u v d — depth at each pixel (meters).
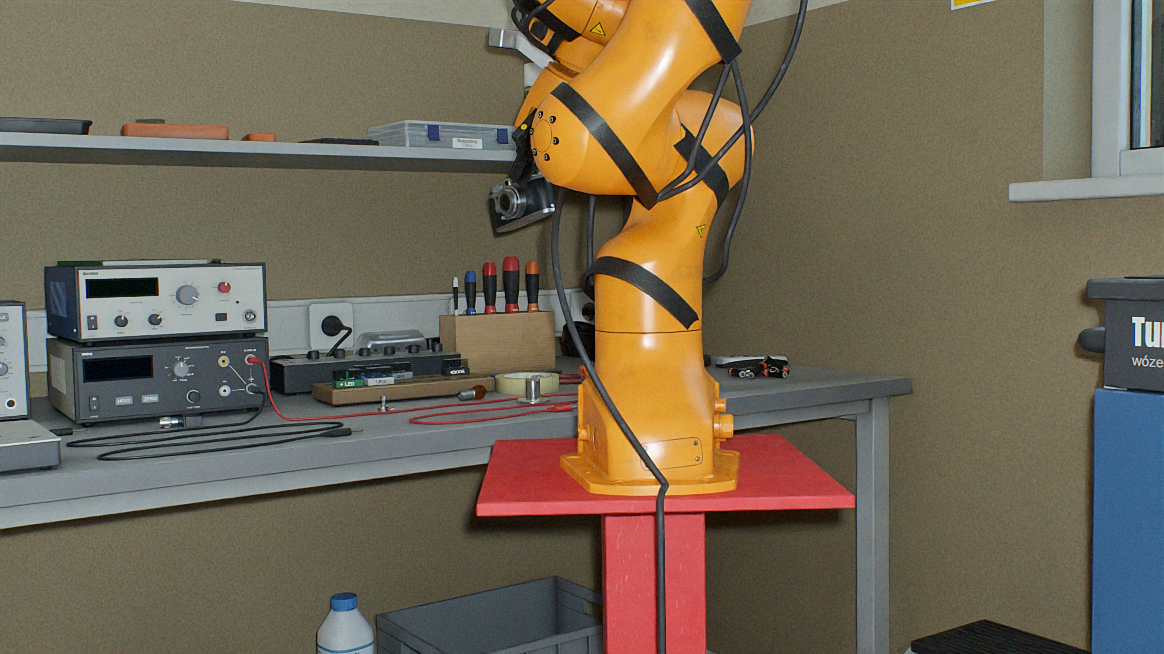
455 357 1.973
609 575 1.145
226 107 2.036
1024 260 1.838
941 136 1.962
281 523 2.125
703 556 1.146
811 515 2.269
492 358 2.088
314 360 1.884
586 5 1.416
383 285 2.217
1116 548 1.151
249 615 2.099
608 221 2.503
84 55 1.903
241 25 2.044
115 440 1.427
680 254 1.130
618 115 1.076
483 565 2.366
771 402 1.773
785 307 2.301
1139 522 1.129
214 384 1.614
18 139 1.553
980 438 1.925
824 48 2.178
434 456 1.495
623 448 1.061
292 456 1.353
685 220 1.142
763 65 2.320
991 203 1.885
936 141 1.971
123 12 1.934
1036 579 1.848
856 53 2.112
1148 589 1.125
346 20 2.152
